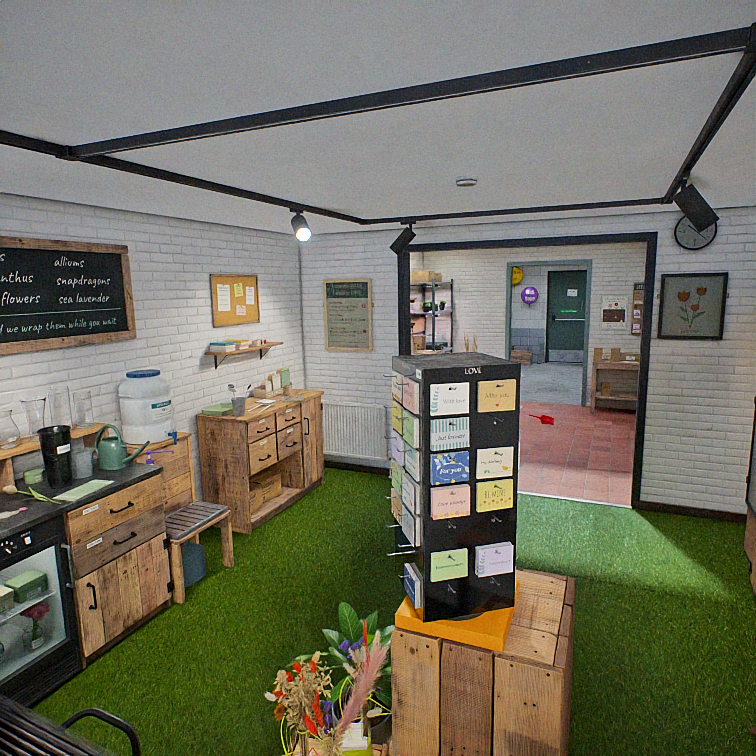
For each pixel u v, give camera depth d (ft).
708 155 7.312
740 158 7.533
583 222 13.917
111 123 5.409
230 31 3.521
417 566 3.534
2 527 7.485
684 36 3.721
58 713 7.807
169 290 12.466
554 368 38.162
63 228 10.008
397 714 3.804
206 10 3.250
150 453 10.459
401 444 3.641
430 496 3.355
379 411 16.889
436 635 3.615
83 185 8.551
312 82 4.427
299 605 10.395
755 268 12.599
